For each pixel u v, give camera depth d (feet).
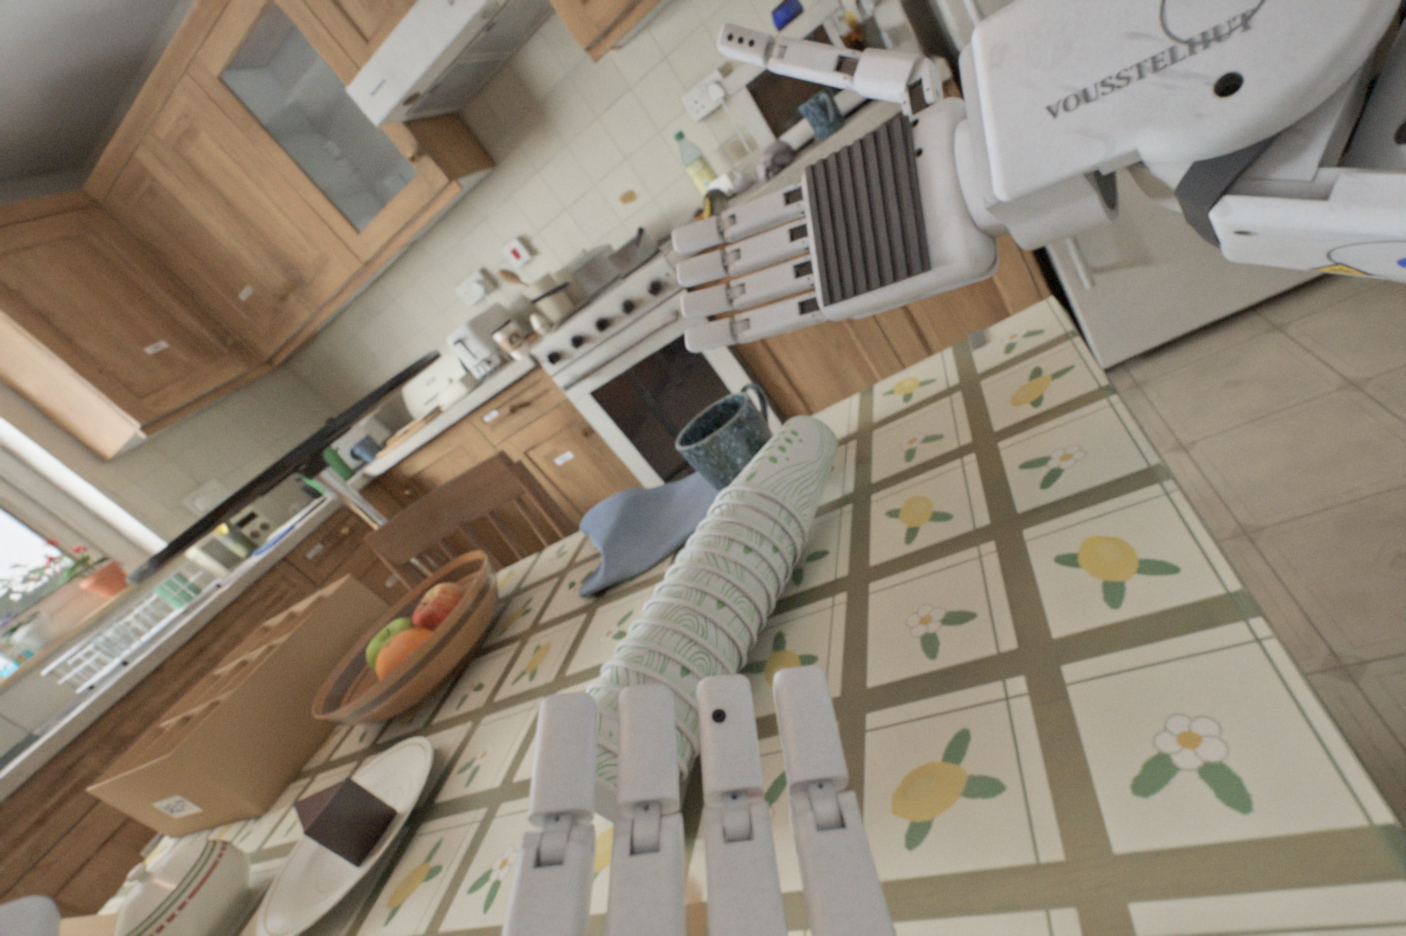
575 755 0.497
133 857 5.062
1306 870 0.670
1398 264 0.675
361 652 2.735
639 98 6.831
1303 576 3.381
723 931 0.396
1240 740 0.788
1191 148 0.636
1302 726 0.762
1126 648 0.972
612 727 1.176
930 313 5.648
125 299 7.380
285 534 6.928
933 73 0.965
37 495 7.233
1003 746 0.960
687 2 6.280
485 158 7.337
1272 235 0.679
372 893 1.656
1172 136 0.636
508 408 6.922
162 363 7.432
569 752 0.498
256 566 6.451
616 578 2.165
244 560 7.762
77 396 6.918
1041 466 1.396
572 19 5.654
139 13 6.894
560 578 2.612
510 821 1.535
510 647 2.349
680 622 1.323
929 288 0.990
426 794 1.875
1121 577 1.064
